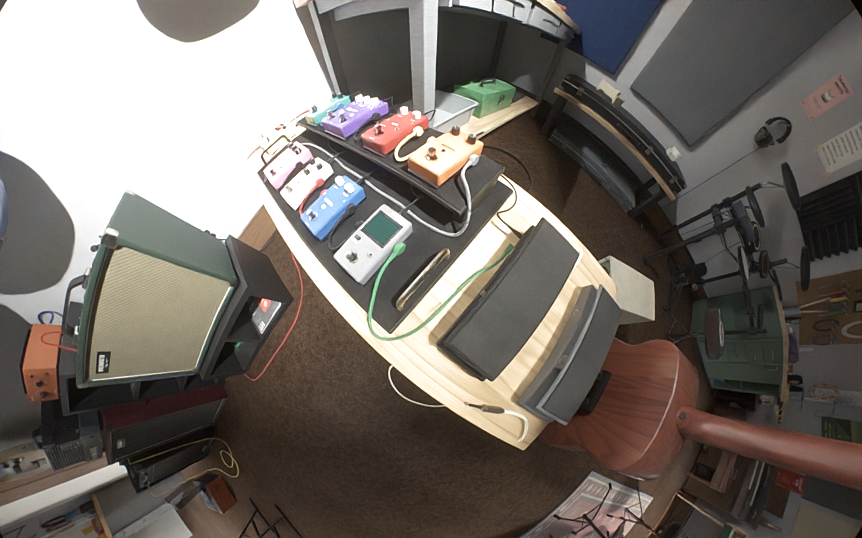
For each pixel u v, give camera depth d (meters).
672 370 0.119
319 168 0.300
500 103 0.793
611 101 0.497
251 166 0.402
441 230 0.307
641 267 0.806
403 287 0.284
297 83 0.368
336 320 0.721
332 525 0.351
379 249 0.263
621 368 0.265
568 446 0.254
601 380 0.289
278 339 0.685
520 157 0.969
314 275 0.308
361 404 0.633
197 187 0.302
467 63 0.826
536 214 0.345
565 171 0.968
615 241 0.845
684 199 0.517
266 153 0.414
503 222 0.310
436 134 0.297
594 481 0.410
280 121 0.409
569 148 0.966
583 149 0.905
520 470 0.521
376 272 0.284
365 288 0.282
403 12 0.307
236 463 0.398
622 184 0.848
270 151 0.387
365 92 0.640
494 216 0.340
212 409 0.436
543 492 0.448
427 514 0.438
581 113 0.850
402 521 0.413
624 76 0.356
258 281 0.537
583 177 0.971
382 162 0.279
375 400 0.641
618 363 0.286
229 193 0.456
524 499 0.445
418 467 0.547
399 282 0.285
